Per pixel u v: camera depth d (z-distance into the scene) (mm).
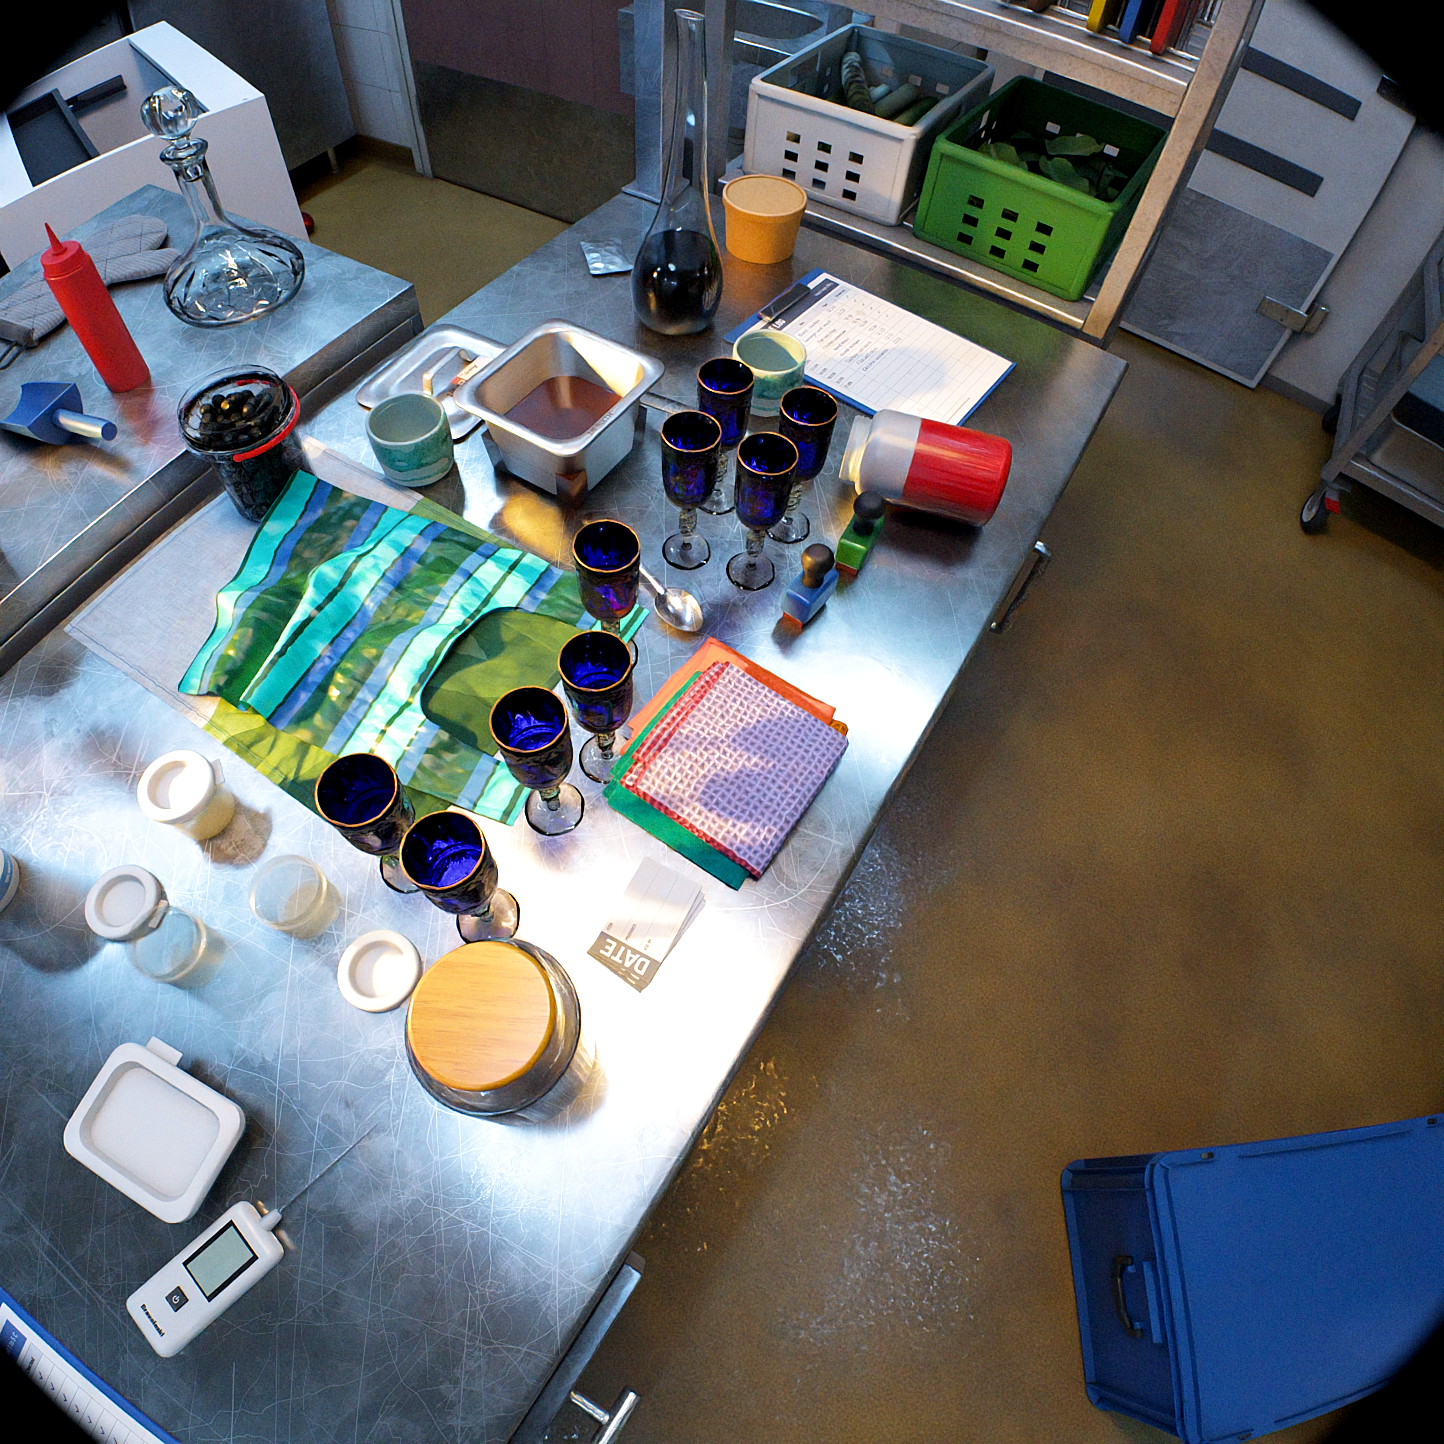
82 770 695
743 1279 1241
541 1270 536
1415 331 2066
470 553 824
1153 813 1685
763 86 1135
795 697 754
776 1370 1177
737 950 654
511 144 2498
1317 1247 1007
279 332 929
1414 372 1695
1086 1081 1415
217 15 1998
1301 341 2291
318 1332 505
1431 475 1858
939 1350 1198
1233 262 2176
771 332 937
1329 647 1939
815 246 1156
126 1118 535
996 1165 1341
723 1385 1164
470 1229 546
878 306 1080
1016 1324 1219
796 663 793
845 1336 1205
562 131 2366
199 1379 481
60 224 1235
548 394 897
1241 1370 930
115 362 837
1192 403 2376
